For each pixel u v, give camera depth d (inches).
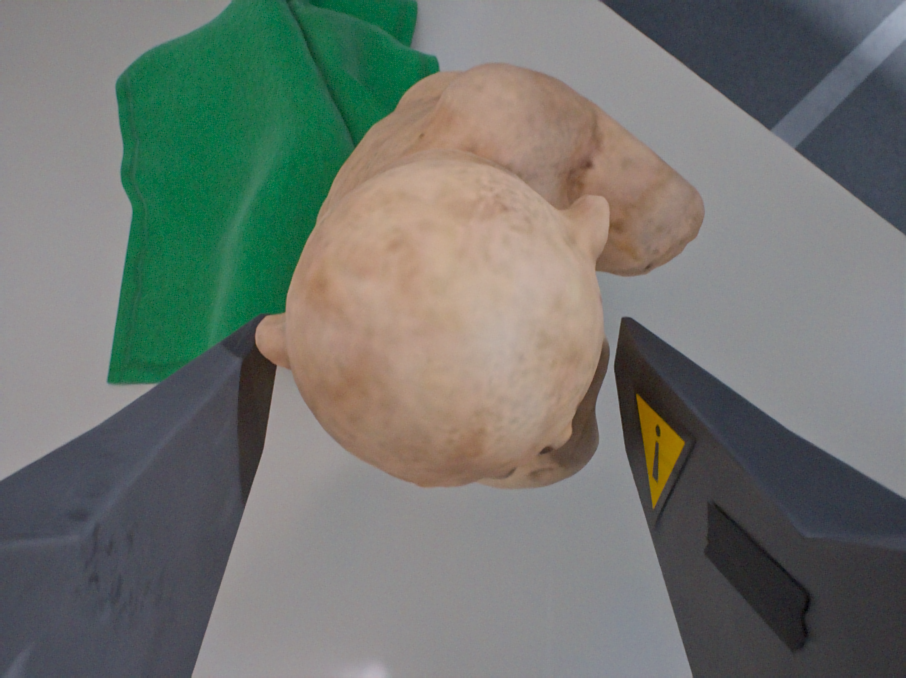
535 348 3.73
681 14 54.87
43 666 2.70
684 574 4.02
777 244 13.37
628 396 4.70
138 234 13.09
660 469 4.21
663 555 4.29
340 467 12.06
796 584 2.97
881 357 12.74
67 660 2.85
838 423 12.38
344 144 12.13
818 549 2.81
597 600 11.48
